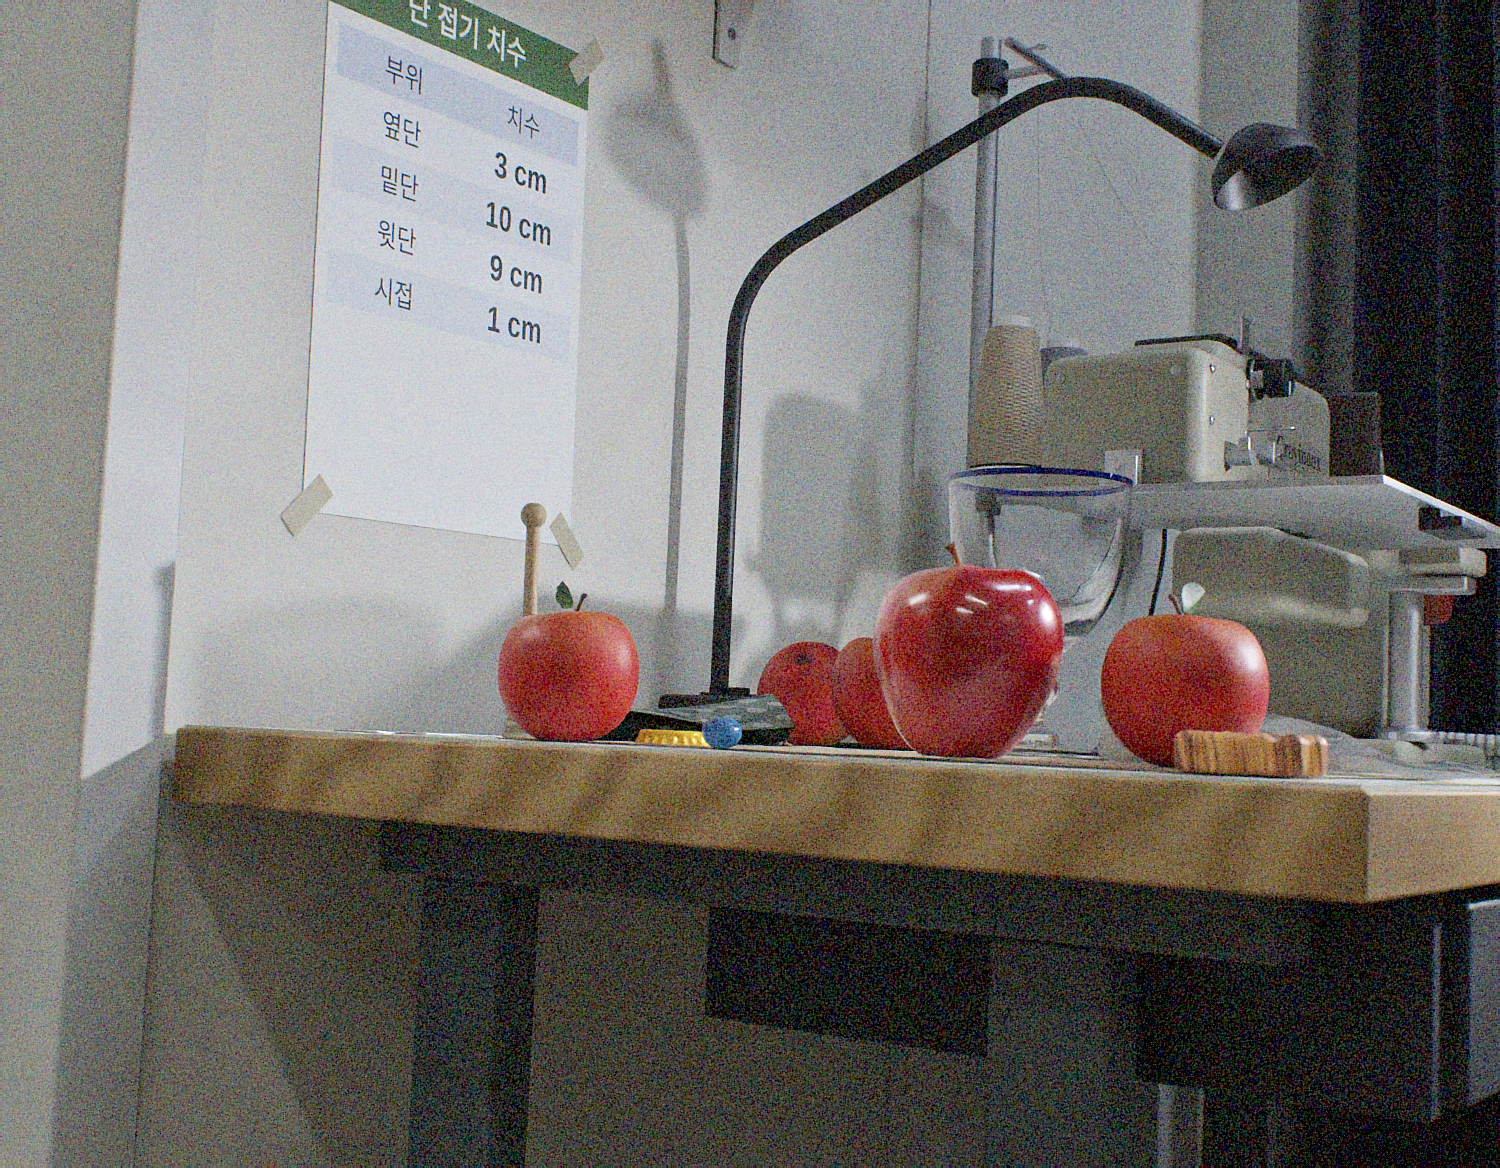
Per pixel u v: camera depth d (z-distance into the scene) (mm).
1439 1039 701
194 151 910
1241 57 1964
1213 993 740
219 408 936
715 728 777
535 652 805
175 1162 909
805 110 1369
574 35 1160
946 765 672
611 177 1188
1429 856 640
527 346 1120
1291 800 599
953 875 752
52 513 883
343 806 832
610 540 1182
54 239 902
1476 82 1884
